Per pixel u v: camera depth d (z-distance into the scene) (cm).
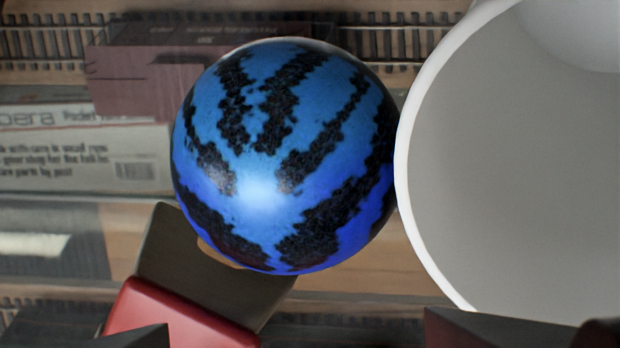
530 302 23.0
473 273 22.6
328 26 53.9
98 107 54.7
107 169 85.6
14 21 58.6
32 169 86.9
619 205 25.8
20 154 86.5
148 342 14.4
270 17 55.8
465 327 13.2
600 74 30.2
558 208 25.6
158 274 32.6
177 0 56.5
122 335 14.3
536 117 27.9
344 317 63.6
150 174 85.0
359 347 60.6
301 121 27.8
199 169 28.5
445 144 23.5
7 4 58.4
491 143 25.8
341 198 28.1
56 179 86.9
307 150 27.7
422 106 20.8
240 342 31.8
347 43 55.7
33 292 67.0
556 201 25.7
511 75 28.2
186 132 29.0
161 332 15.0
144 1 56.9
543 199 25.6
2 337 63.7
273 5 55.7
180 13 56.7
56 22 58.4
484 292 22.5
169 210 35.3
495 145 25.9
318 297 63.4
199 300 32.4
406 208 21.3
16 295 67.4
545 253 24.3
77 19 58.0
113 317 32.3
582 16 29.8
